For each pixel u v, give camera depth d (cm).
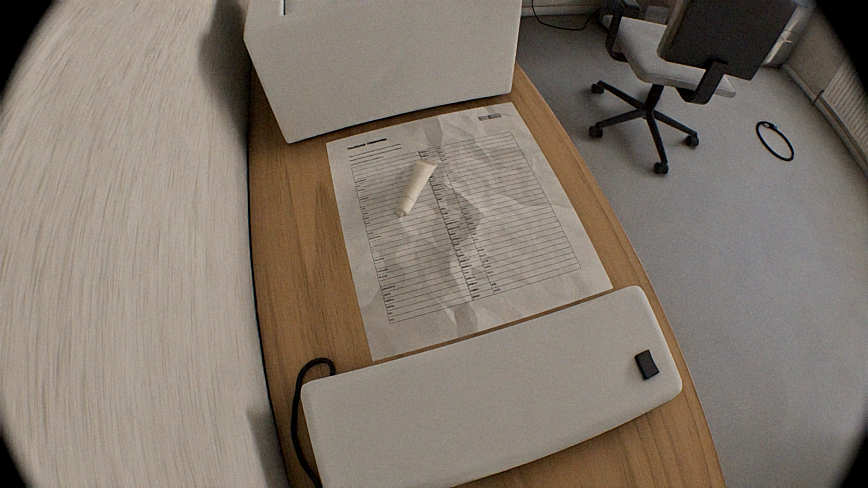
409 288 48.2
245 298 45.2
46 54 13.5
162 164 30.3
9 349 10.1
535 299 47.1
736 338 119.5
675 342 43.8
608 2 188.0
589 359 36.0
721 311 124.5
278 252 50.9
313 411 34.6
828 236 137.1
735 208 144.3
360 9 41.8
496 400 34.7
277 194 55.0
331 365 43.1
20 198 12.3
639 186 149.2
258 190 55.6
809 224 140.3
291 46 43.4
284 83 48.1
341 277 49.1
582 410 33.9
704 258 134.3
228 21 56.9
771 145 163.0
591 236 50.6
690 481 36.0
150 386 21.6
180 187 33.6
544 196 53.4
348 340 45.6
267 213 53.7
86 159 18.8
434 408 34.6
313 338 45.7
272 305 47.6
